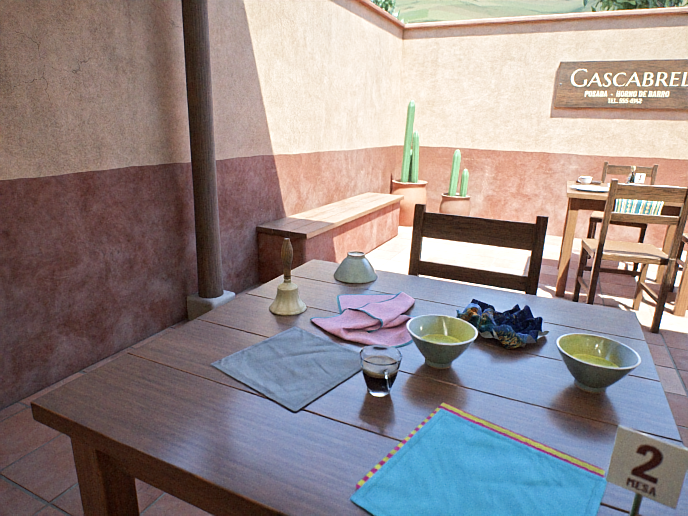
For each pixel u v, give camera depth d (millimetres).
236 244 3089
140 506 1400
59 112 1889
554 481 529
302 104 3590
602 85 4603
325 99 3911
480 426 625
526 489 516
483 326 906
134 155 2254
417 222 1526
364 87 4598
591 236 3882
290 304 984
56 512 1366
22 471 1521
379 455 568
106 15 2012
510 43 4899
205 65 2325
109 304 2245
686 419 1895
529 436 610
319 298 1078
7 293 1804
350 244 3836
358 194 4846
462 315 914
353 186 4699
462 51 5125
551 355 833
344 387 715
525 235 1394
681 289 2938
